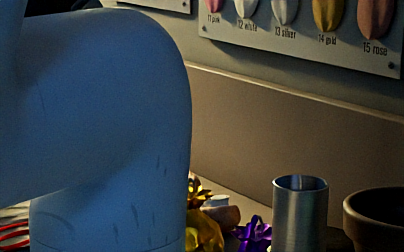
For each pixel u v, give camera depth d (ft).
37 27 1.229
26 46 1.177
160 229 1.366
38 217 1.396
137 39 1.309
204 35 3.587
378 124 2.753
